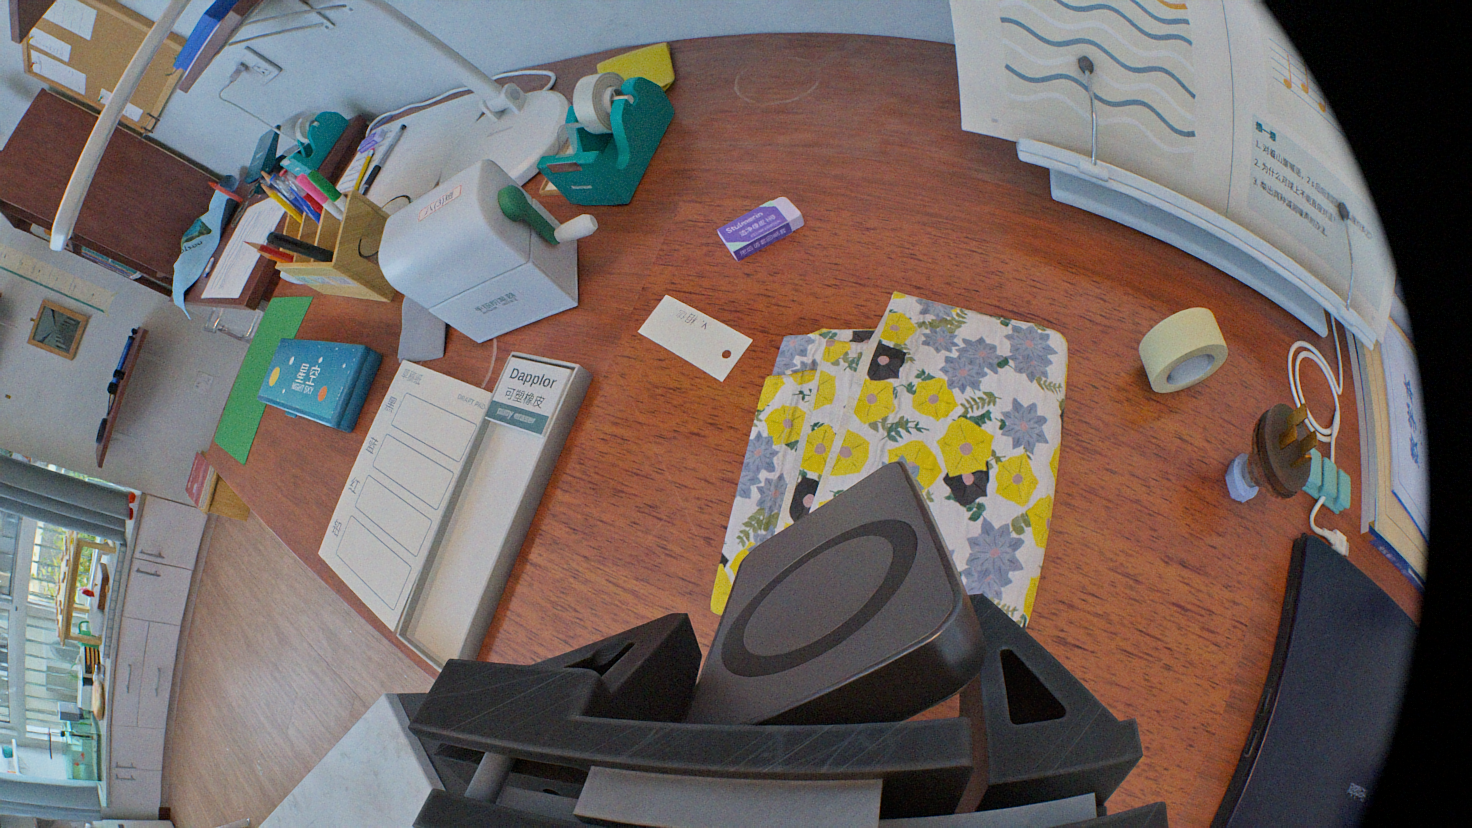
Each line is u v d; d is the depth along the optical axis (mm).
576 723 79
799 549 159
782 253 300
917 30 273
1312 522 84
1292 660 78
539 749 77
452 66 390
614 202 375
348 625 1575
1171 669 141
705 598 281
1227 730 108
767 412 276
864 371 246
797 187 306
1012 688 83
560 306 371
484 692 90
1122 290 182
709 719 109
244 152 952
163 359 1835
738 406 295
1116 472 178
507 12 435
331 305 573
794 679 100
